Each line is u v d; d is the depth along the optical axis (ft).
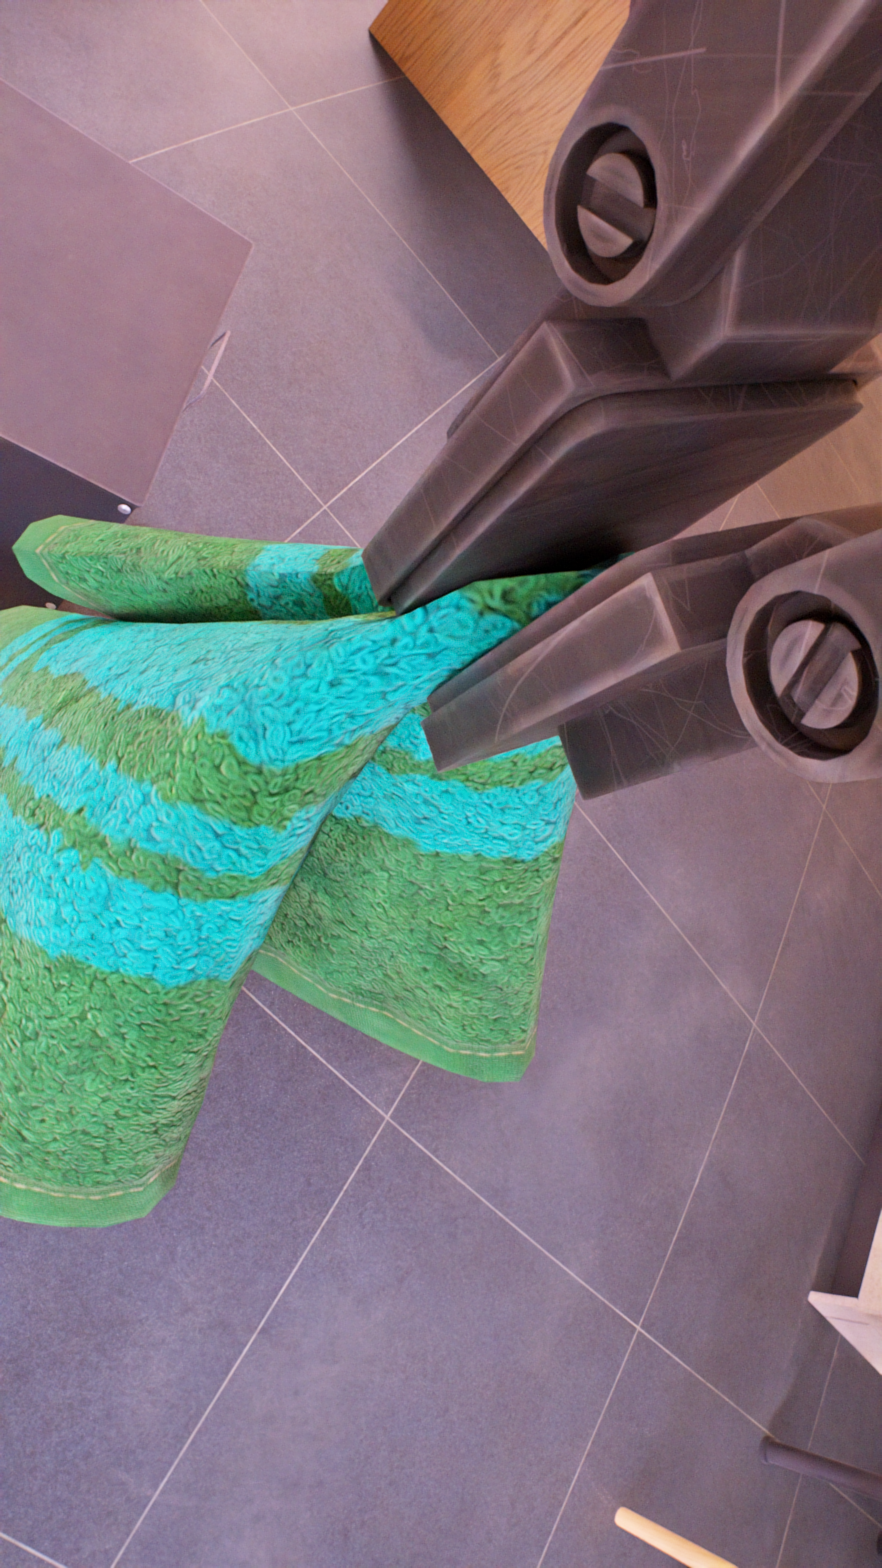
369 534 4.482
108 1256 2.982
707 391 0.194
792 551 0.172
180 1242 3.149
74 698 0.377
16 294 2.032
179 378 2.277
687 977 5.225
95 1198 0.391
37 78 3.842
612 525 0.262
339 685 0.275
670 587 0.174
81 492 2.123
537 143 5.648
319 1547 3.144
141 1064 0.342
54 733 0.366
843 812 6.862
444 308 5.278
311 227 4.746
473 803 0.373
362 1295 3.533
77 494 2.132
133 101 4.172
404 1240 3.713
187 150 4.321
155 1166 0.394
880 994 6.656
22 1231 2.832
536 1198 4.192
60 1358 2.793
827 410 0.214
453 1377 3.690
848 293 0.178
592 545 0.278
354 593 0.385
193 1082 0.370
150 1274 3.053
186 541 0.437
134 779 0.305
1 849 0.360
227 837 0.292
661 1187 4.725
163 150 4.223
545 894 0.406
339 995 0.512
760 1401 4.865
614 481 0.221
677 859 5.403
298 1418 3.235
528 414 0.190
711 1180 4.988
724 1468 4.567
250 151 4.598
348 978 0.495
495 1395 3.794
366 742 0.297
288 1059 3.594
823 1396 5.245
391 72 5.599
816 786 6.673
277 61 4.917
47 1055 0.347
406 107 5.595
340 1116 3.674
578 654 0.201
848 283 0.177
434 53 5.506
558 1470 3.899
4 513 2.240
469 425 0.211
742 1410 4.755
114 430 2.128
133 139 4.119
